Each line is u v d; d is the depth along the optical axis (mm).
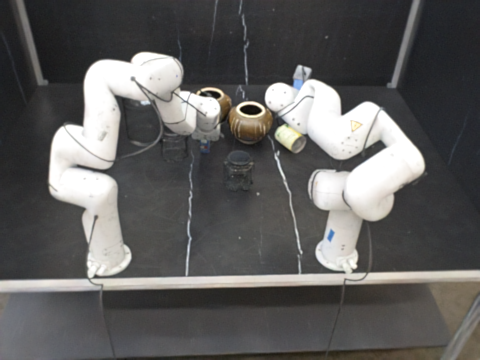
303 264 1402
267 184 1693
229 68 2229
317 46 2186
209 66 2216
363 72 2286
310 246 1461
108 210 1215
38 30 2059
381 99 2231
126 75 1140
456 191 1706
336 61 2240
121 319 1780
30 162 1736
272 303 1866
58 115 2000
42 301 1829
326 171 1244
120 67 1155
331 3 2063
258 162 1795
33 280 1315
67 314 1788
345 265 1359
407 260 1432
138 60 1252
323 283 1419
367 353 1965
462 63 1714
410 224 1558
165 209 1566
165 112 1405
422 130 2027
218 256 1413
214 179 1703
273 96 1236
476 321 1604
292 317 1819
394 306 1879
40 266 1355
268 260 1409
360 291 1931
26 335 1711
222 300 1868
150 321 1779
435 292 2231
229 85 2279
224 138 1915
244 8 2053
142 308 1823
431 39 1951
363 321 1818
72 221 1504
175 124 1437
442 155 1867
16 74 1952
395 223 1559
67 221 1503
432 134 1949
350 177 956
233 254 1422
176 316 1801
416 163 927
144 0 2005
